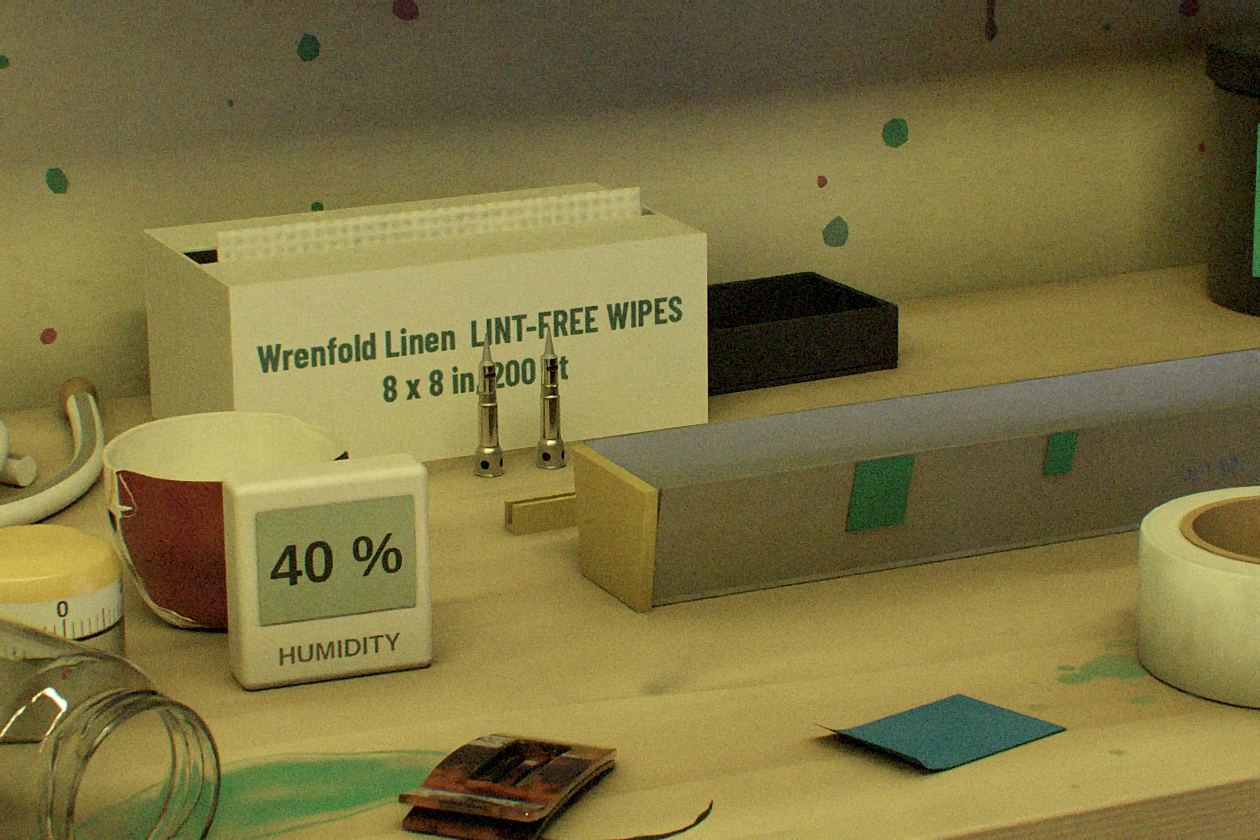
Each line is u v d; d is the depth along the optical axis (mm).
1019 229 1791
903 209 1760
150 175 1592
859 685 1234
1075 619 1299
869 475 1328
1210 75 1734
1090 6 1777
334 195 1632
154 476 1335
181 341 1521
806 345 1617
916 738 1182
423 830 1108
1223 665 1208
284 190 1621
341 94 1621
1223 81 1720
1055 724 1193
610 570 1329
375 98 1629
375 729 1198
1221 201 1738
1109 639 1277
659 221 1559
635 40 1677
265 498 1217
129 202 1591
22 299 1581
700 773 1156
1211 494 1286
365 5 1616
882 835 1104
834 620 1301
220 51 1592
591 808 1128
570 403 1528
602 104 1678
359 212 1584
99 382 1606
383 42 1624
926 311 1747
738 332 1598
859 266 1757
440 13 1632
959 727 1192
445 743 1184
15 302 1580
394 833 1110
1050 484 1370
